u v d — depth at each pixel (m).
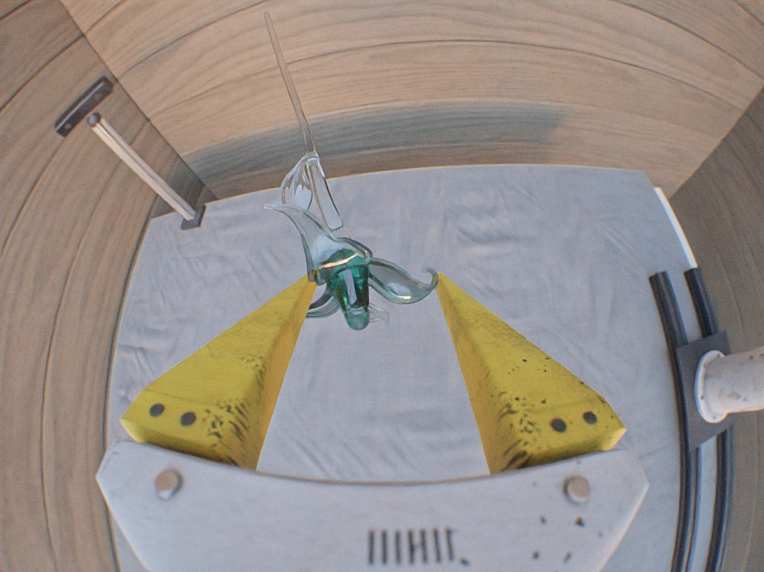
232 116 0.650
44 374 0.277
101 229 0.464
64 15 0.189
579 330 0.363
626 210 0.432
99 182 0.446
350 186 0.522
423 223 0.469
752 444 0.364
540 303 0.389
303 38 0.479
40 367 0.271
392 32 0.482
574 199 0.455
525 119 0.698
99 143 0.426
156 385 0.062
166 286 0.490
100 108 0.402
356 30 0.474
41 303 0.296
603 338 0.351
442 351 0.381
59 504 0.200
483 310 0.118
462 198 0.481
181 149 0.718
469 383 0.096
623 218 0.426
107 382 0.442
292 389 0.383
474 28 0.462
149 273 0.512
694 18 0.234
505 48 0.499
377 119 0.721
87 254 0.424
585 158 0.816
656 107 0.541
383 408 0.359
